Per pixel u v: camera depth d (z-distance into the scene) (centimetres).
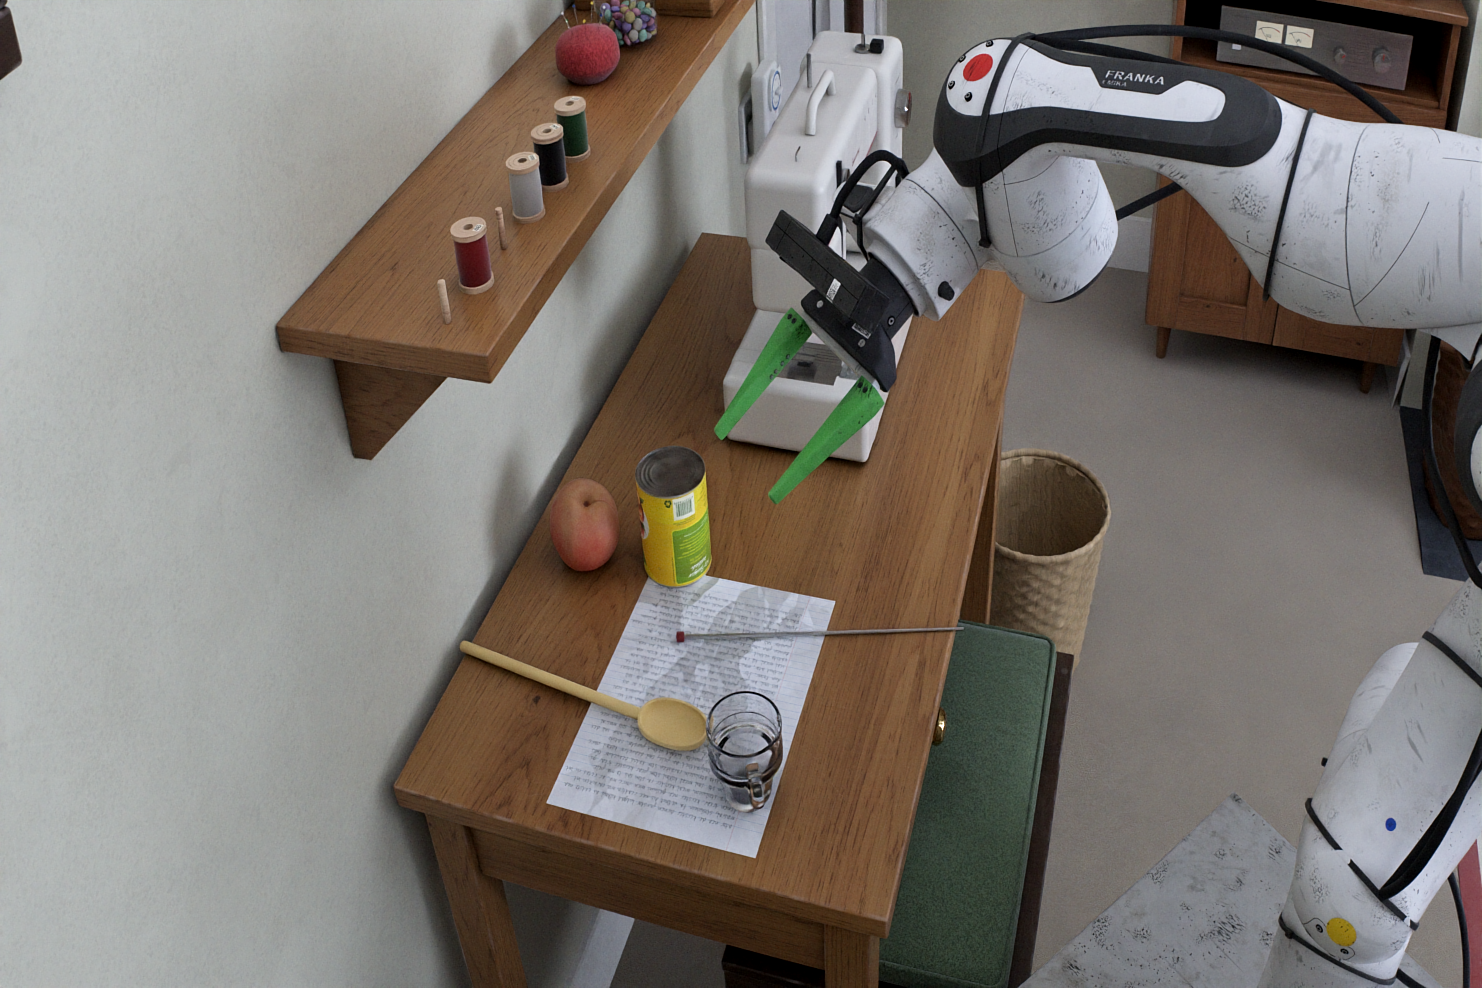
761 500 149.1
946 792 150.6
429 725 127.4
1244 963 124.2
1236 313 282.0
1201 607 242.4
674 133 183.2
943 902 140.0
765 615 136.0
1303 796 209.7
